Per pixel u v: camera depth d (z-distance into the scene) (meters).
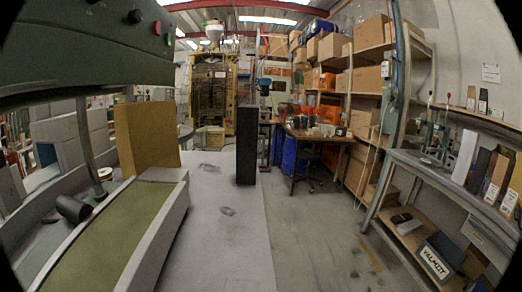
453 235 0.635
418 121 0.823
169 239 0.250
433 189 1.026
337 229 1.360
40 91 0.074
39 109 0.269
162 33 0.207
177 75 7.505
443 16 0.557
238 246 0.291
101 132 0.548
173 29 0.241
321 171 2.640
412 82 1.292
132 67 0.153
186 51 7.159
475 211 0.277
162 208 0.266
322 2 2.703
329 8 2.851
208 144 3.600
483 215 0.217
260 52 4.627
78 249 0.117
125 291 0.099
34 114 0.248
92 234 0.157
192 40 5.689
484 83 0.376
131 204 0.261
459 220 0.621
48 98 0.093
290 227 1.422
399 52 0.866
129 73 0.149
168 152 0.556
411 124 1.061
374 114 1.550
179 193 0.324
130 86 0.751
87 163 0.244
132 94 0.785
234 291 0.194
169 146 0.557
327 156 2.539
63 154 0.325
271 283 0.213
